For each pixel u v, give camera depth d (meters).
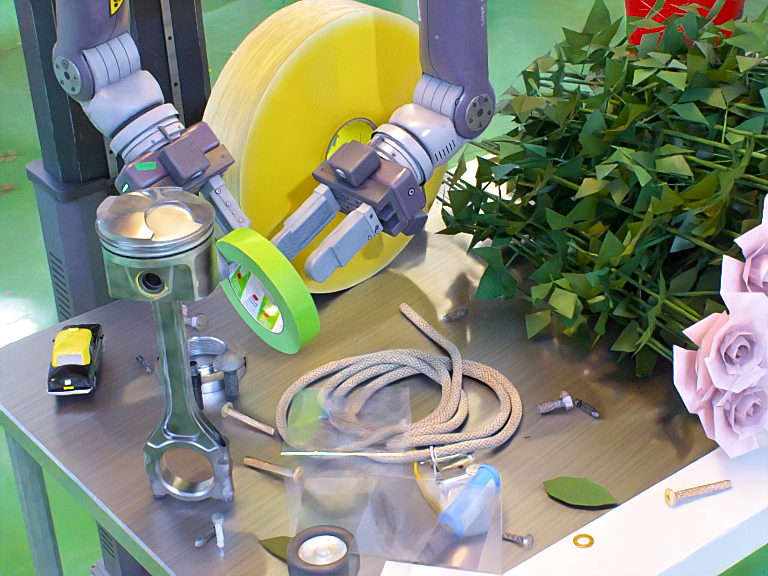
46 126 1.819
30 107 4.414
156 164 1.372
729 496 1.339
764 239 1.358
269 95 1.515
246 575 1.283
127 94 1.377
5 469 2.871
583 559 1.276
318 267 1.378
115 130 1.386
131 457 1.439
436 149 1.432
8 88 4.552
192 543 1.324
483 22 1.416
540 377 1.522
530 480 1.377
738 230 1.522
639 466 1.386
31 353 1.612
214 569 1.292
